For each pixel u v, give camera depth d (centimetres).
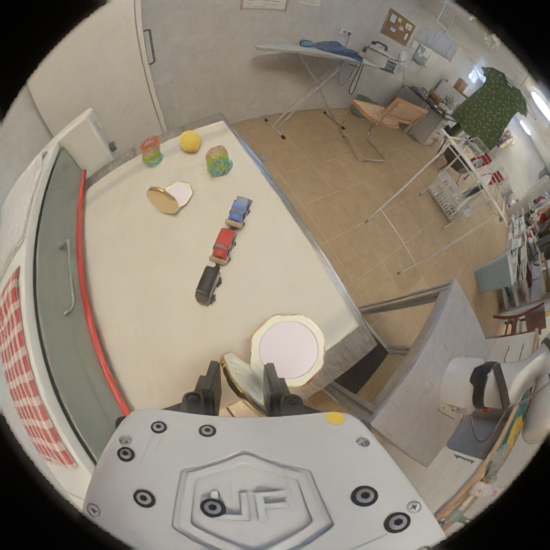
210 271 29.1
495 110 49.1
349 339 33.7
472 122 82.8
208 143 43.3
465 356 34.6
